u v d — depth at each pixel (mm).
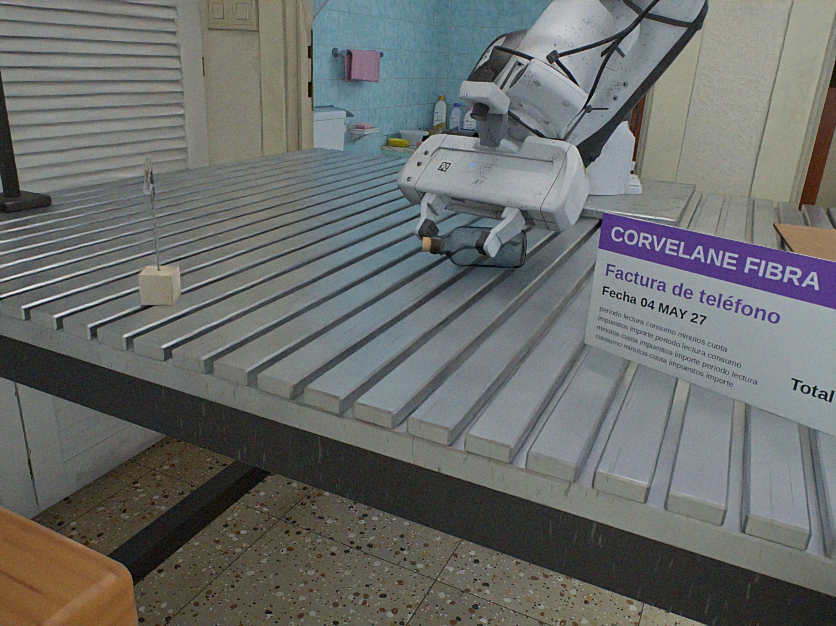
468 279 631
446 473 386
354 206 908
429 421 382
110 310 517
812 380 389
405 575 1412
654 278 447
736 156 1187
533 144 637
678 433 406
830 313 375
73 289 557
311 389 413
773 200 1172
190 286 578
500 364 458
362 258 694
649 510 337
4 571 85
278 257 683
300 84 1575
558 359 470
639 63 727
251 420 457
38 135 1292
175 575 1382
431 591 1373
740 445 396
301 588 1365
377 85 3558
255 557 1442
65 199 867
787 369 398
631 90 745
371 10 3363
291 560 1438
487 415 392
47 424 1434
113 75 1417
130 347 481
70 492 1609
